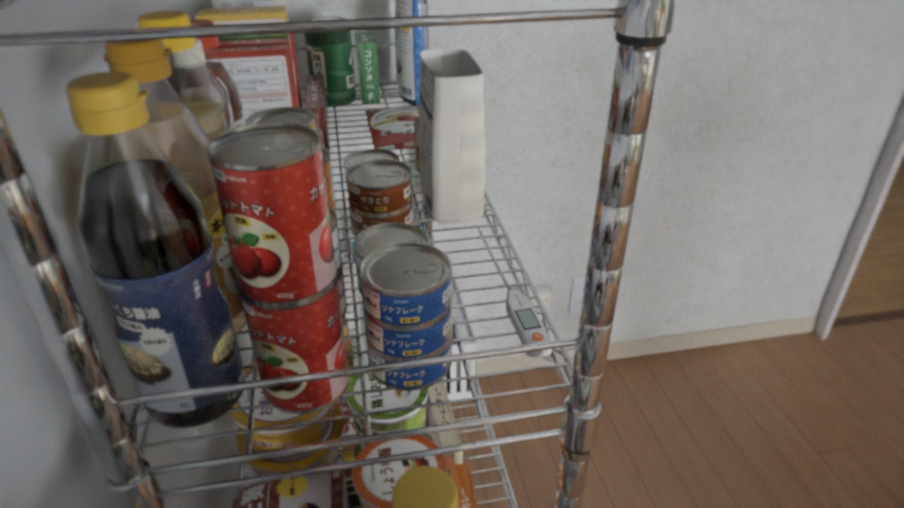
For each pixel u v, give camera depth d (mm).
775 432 1600
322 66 1065
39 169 445
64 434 440
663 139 1469
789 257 1752
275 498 735
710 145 1503
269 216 415
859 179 1649
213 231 535
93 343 401
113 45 451
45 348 426
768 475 1491
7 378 377
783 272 1778
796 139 1542
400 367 459
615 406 1672
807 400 1692
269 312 459
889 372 1781
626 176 397
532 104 1359
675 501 1432
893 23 1422
